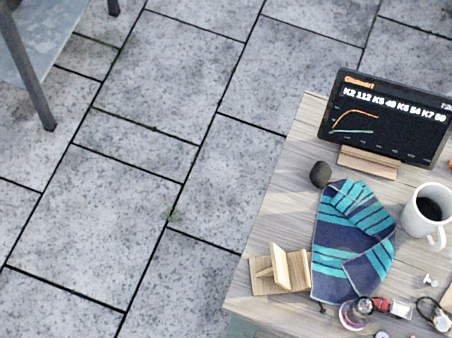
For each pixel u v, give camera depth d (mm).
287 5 2350
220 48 2262
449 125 1208
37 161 2055
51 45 1937
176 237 1973
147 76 2202
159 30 2281
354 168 1286
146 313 1875
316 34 2303
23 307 1867
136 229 1978
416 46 2301
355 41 2298
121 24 2283
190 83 2198
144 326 1860
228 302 1173
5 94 2148
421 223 1170
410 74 2252
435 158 1260
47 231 1962
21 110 2126
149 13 2308
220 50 2258
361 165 1288
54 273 1911
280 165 1289
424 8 2371
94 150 2083
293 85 2212
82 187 2025
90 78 2203
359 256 1216
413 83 2237
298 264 1187
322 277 1191
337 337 1156
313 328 1161
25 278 1901
